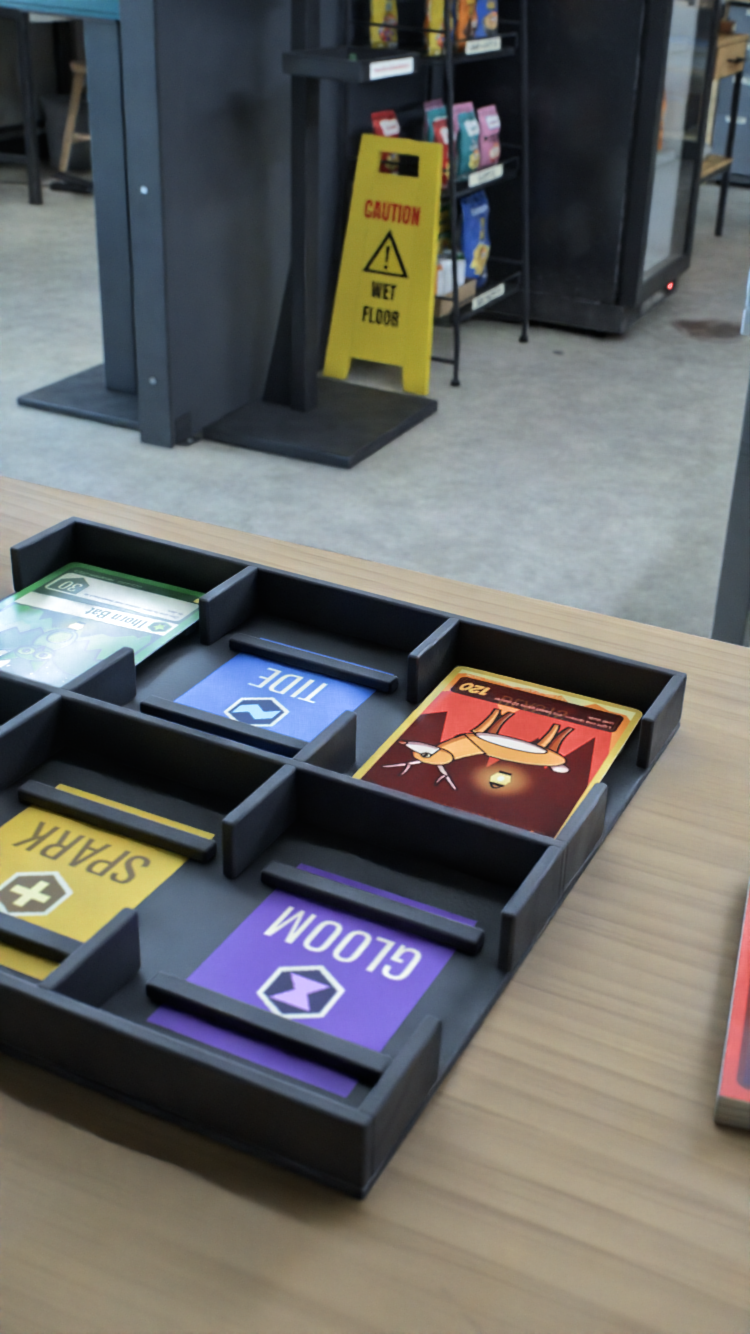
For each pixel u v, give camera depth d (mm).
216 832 382
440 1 3421
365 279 3622
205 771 395
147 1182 282
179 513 2865
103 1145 290
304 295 3245
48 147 6018
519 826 387
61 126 5920
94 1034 294
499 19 3815
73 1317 255
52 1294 259
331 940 346
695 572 2785
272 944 343
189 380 3202
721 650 504
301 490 3019
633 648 501
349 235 3610
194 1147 291
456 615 469
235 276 3285
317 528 2846
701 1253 277
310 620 491
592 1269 272
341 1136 276
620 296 4158
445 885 369
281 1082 281
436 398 3632
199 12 2929
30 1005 299
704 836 402
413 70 3087
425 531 2871
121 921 321
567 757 420
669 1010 337
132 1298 259
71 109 5641
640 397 3759
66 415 3328
